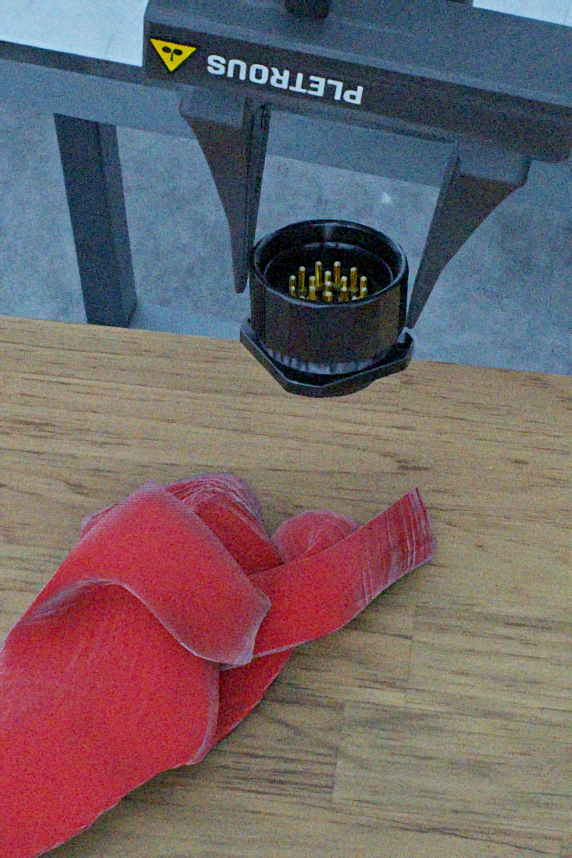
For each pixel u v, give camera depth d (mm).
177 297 1909
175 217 1964
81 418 818
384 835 716
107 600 721
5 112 2045
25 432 815
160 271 1927
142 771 696
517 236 1945
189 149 2013
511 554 780
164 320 1725
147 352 836
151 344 839
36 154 2013
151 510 707
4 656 732
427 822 718
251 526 754
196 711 705
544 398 820
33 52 915
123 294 1685
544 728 738
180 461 806
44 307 1905
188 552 698
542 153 542
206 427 815
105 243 1617
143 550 697
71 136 1510
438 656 755
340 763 732
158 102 925
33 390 826
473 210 632
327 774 729
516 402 820
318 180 1988
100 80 923
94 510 794
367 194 1977
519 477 799
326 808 722
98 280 1666
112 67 910
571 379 826
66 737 700
